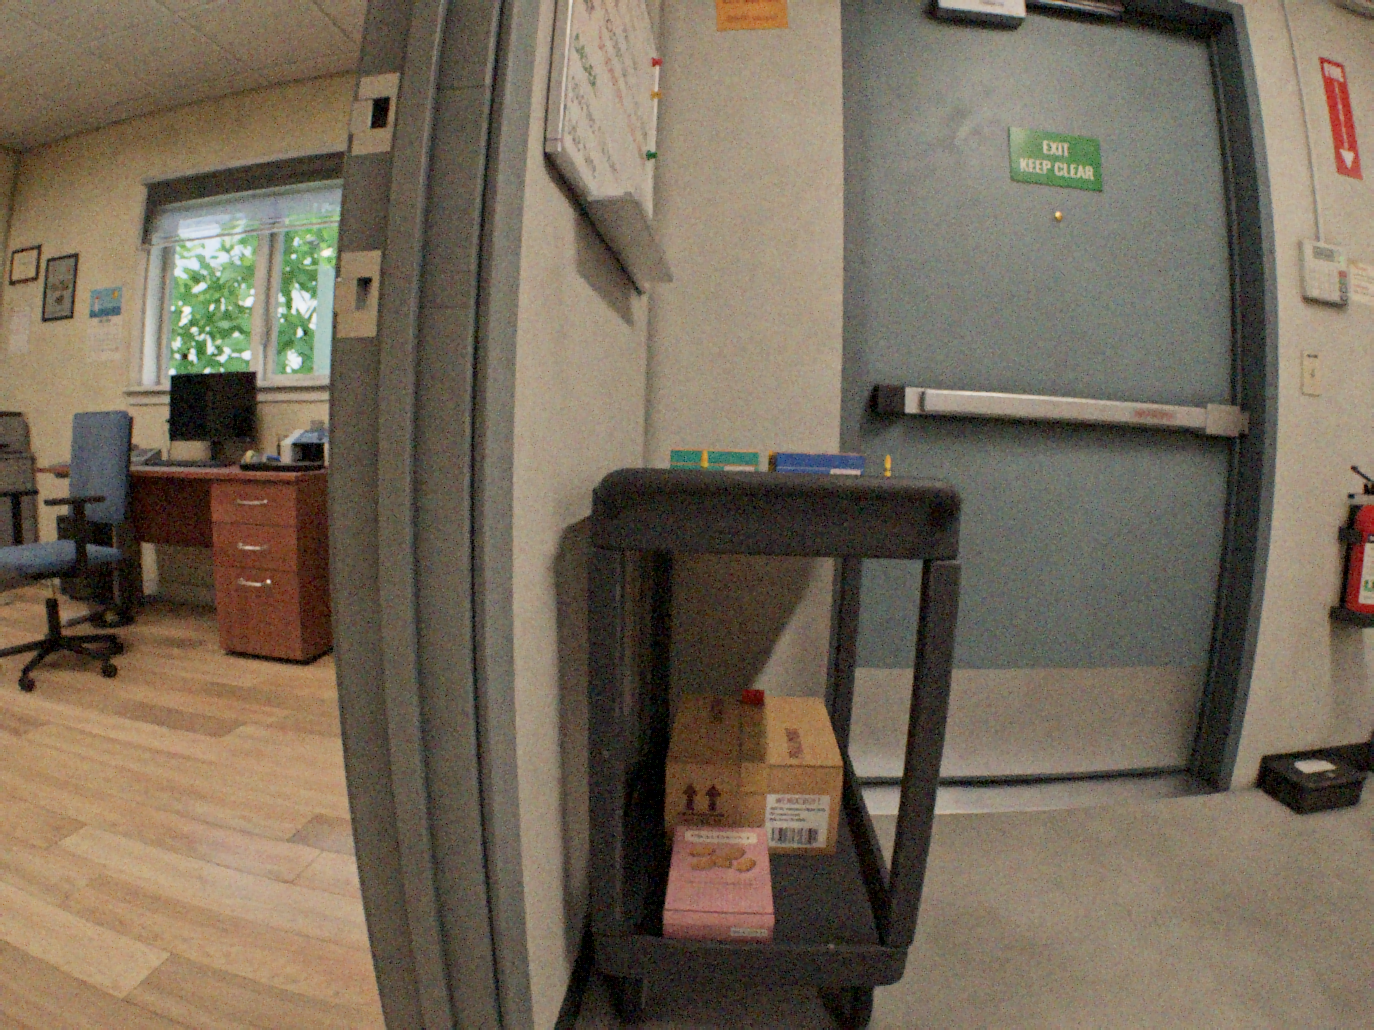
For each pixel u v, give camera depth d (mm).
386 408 541
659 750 1579
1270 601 1549
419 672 570
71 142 3139
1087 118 1617
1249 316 1563
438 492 557
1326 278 1447
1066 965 1033
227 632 2512
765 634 1642
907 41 1635
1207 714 1685
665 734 1545
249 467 2516
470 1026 599
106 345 3202
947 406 1641
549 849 828
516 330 618
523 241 666
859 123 1536
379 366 552
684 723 1346
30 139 3052
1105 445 1683
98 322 3197
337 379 555
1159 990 926
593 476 1065
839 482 755
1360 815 1336
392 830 584
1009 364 1686
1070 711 1739
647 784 1409
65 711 1791
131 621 2800
